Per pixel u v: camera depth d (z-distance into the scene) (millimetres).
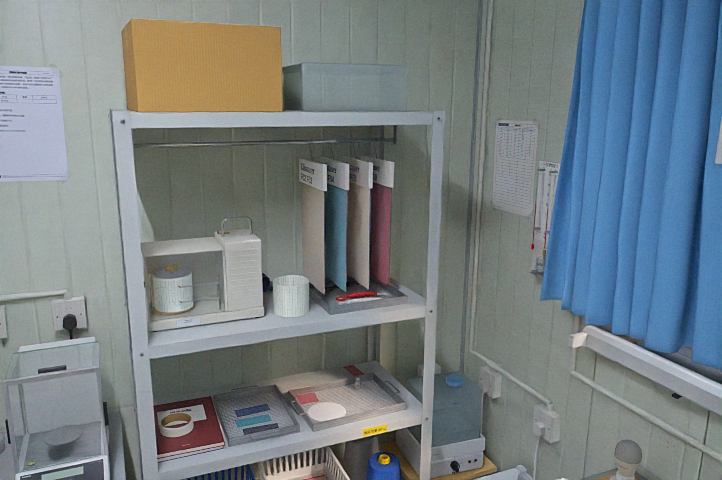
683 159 1221
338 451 2181
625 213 1353
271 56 1430
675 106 1253
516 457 2046
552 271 1633
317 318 1590
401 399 1806
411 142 2026
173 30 1326
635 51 1329
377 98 1943
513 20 1870
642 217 1328
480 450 2076
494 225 2051
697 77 1182
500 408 2109
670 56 1234
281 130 1840
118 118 1268
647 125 1309
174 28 1326
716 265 1215
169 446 1554
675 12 1216
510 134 1927
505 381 2068
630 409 1567
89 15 1571
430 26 1962
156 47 1318
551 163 1747
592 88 1414
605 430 1656
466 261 2221
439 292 2206
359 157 1962
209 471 1535
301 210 1922
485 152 2064
